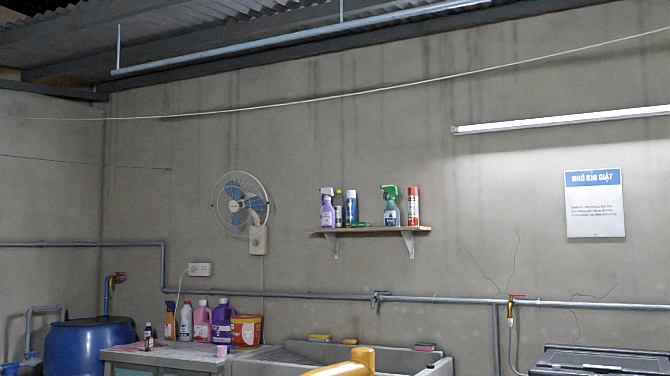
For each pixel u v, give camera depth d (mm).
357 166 3462
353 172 3470
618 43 2863
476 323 3054
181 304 3983
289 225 3642
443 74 3267
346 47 3479
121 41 3339
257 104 3845
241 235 3805
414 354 3121
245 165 3843
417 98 3326
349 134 3507
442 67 3274
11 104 3824
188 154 4081
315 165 3596
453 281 3131
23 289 3825
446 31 3283
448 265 3152
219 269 3862
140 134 4315
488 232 3069
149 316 4107
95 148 4412
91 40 3257
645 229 2734
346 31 3423
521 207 3003
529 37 3066
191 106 4110
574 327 2835
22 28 2913
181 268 4013
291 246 3621
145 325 4116
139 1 2543
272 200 3719
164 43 3298
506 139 3071
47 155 4041
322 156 3579
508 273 3002
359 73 3514
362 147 3458
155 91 4286
